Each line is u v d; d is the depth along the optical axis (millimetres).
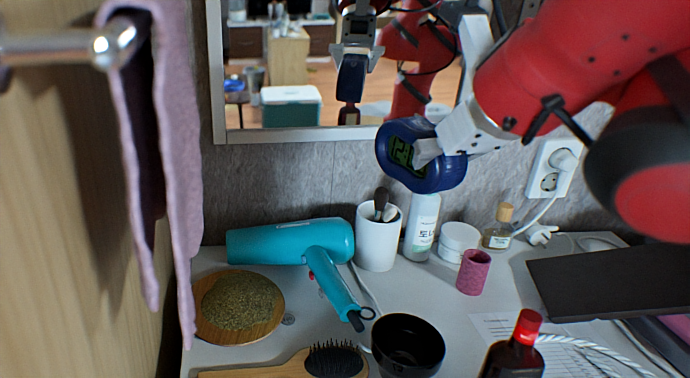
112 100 472
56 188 316
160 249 734
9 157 252
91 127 399
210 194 834
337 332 670
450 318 688
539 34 355
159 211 461
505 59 388
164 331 744
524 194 852
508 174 830
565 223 886
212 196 836
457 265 794
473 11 477
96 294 396
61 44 220
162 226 761
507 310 699
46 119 303
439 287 747
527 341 459
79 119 369
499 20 490
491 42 469
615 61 323
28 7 282
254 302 689
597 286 676
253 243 763
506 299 719
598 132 795
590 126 789
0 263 238
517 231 850
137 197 298
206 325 665
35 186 283
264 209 852
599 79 341
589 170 317
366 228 750
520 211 870
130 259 526
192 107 390
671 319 652
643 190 280
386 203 720
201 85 737
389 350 624
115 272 460
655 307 612
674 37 300
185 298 326
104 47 209
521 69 374
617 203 299
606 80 342
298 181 826
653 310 612
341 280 683
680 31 296
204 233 875
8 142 251
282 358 632
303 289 751
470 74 473
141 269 350
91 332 380
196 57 715
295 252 758
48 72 309
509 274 770
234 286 719
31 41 220
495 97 403
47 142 304
